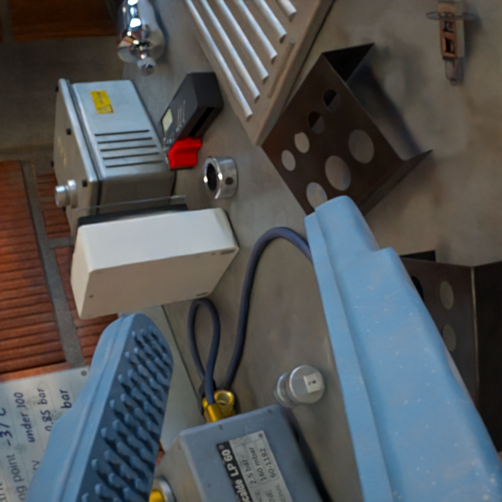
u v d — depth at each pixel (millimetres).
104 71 1040
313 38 377
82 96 687
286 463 455
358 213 118
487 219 277
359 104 297
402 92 316
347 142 315
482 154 273
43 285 770
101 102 688
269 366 516
